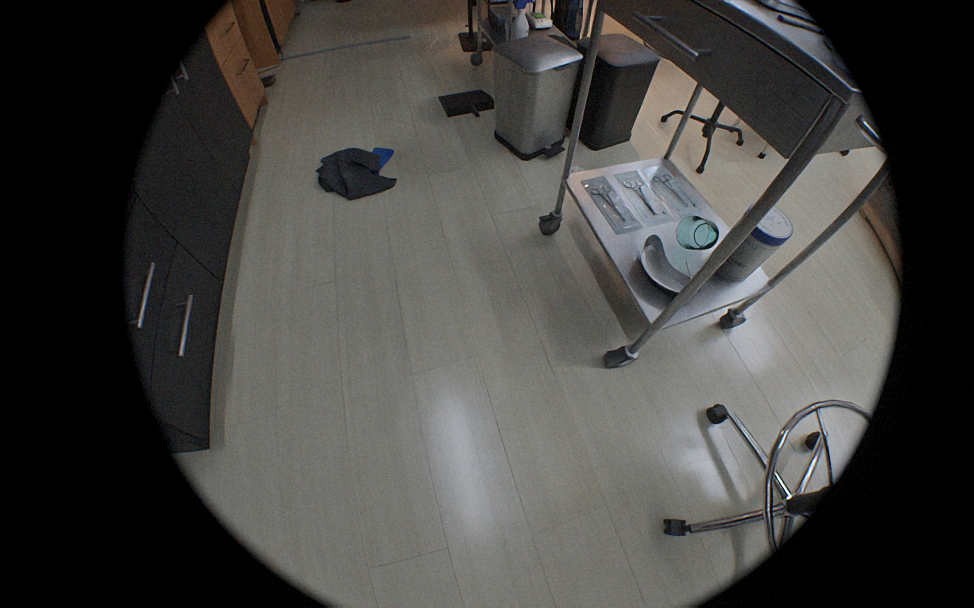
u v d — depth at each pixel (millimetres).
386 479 782
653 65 1270
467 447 836
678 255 883
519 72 1181
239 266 1110
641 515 755
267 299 1044
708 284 834
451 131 1581
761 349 1011
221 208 1035
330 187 1313
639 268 854
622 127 1496
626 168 1076
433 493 771
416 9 2571
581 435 862
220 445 785
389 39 2182
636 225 937
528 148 1430
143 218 652
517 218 1283
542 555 705
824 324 1067
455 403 896
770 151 1636
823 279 1179
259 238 1183
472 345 991
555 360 975
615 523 745
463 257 1170
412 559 687
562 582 672
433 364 954
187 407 673
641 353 996
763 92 383
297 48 2139
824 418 882
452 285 1104
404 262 1148
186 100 879
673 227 939
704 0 413
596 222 937
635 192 1013
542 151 1458
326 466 788
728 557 688
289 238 1188
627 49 1256
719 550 700
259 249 1155
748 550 692
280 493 740
